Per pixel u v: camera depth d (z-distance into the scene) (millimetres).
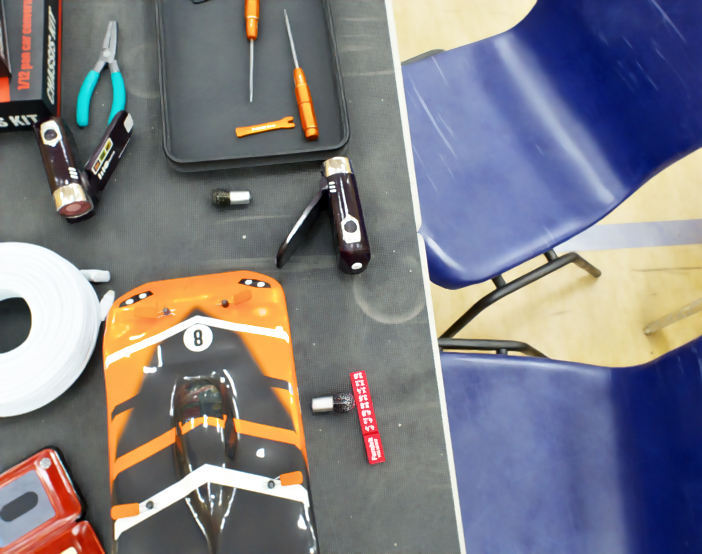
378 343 719
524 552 941
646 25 998
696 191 1662
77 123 770
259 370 602
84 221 741
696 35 937
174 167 753
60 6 819
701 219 1637
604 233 1606
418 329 727
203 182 766
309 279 737
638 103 1053
